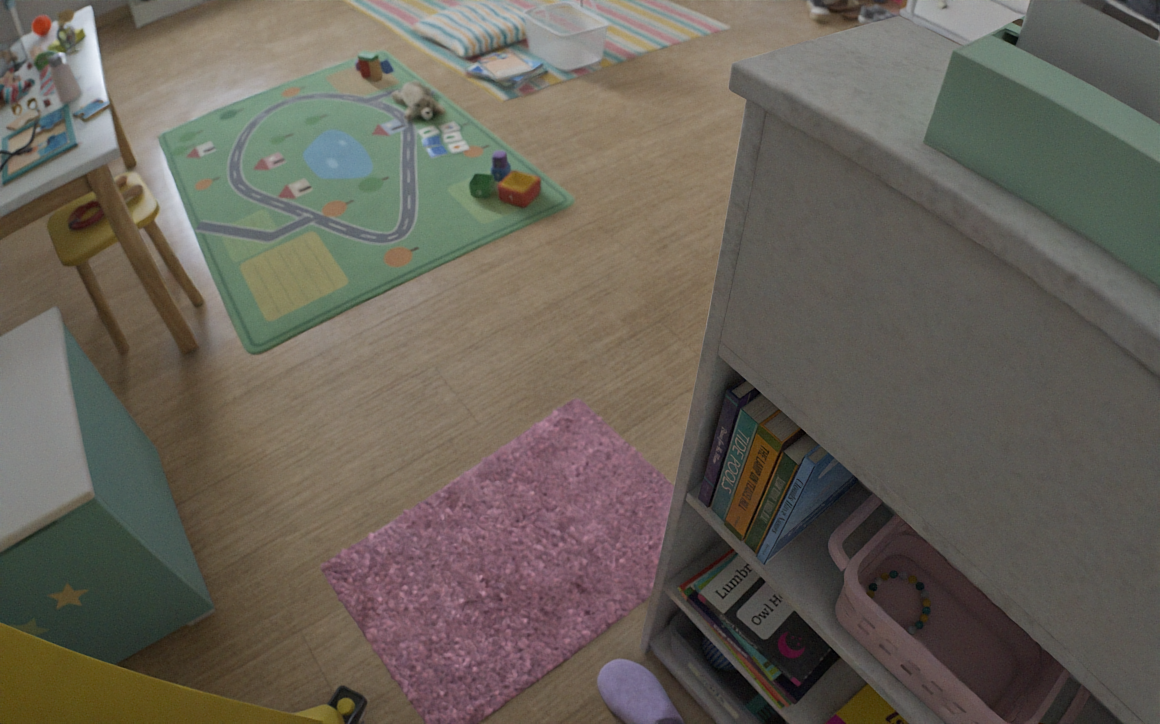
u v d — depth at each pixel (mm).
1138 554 276
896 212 321
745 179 398
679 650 971
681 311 1624
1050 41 283
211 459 1296
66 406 816
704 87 2395
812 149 345
